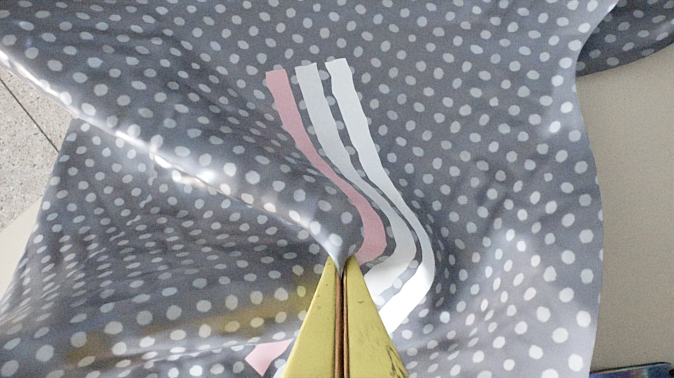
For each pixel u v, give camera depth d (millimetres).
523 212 225
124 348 178
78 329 171
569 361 184
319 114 253
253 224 240
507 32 253
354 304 182
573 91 228
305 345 169
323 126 251
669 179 240
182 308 184
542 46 245
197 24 246
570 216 205
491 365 194
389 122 257
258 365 242
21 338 170
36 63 202
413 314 229
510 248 224
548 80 237
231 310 192
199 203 258
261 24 258
